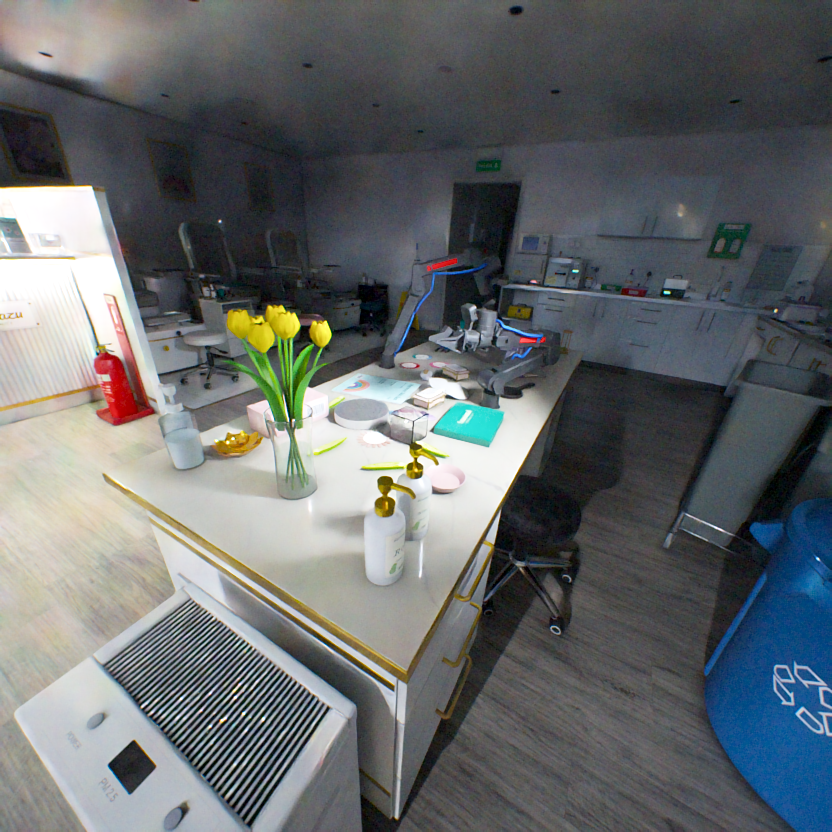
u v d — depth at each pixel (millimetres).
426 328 5946
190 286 4980
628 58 2360
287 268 5310
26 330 2414
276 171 5652
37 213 2486
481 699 1120
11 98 3240
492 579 1528
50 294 2470
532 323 4528
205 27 2308
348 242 6095
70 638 1214
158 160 4293
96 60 2872
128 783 462
